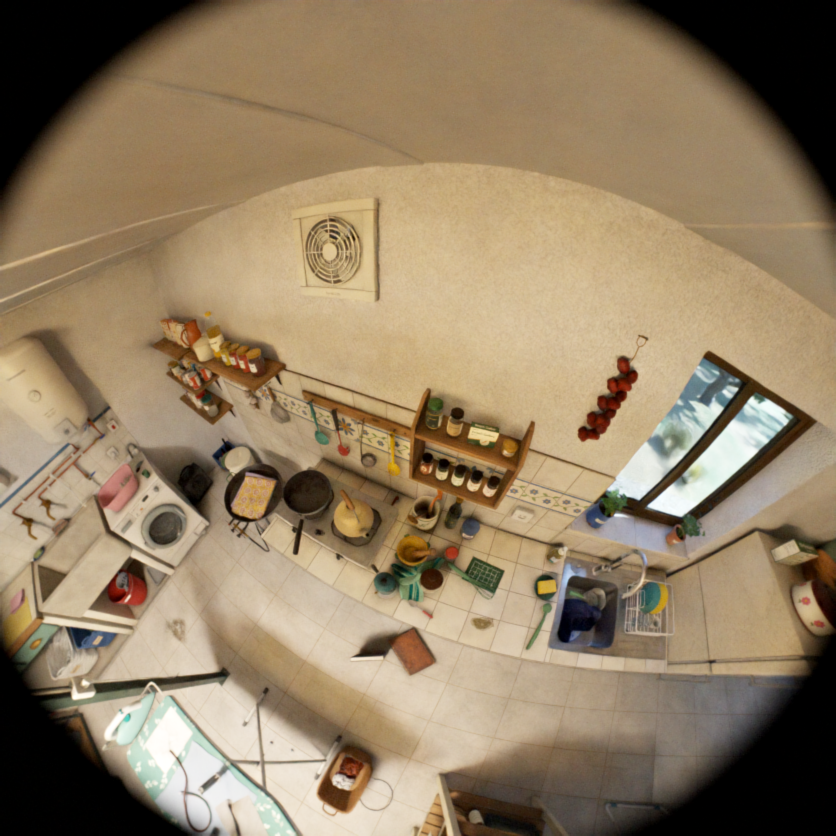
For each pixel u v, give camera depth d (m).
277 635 1.326
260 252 0.742
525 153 0.251
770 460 0.439
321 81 0.092
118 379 1.151
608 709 0.808
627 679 0.943
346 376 0.987
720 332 0.320
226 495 1.421
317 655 1.271
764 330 0.239
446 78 0.096
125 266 0.910
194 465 2.048
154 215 0.325
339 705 1.000
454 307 0.644
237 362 1.027
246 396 1.395
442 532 1.229
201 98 0.064
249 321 1.024
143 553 1.167
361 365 0.920
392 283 0.665
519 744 0.759
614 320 0.472
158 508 1.304
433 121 0.187
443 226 0.509
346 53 0.064
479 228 0.482
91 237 0.222
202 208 0.468
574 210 0.362
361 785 0.535
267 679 1.042
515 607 0.931
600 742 0.634
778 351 0.232
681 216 0.221
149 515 1.219
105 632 0.710
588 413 0.638
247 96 0.086
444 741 0.830
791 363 0.217
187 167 0.176
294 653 1.248
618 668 0.602
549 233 0.423
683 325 0.375
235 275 0.864
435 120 0.184
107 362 1.025
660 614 0.727
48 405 0.534
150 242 0.652
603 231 0.361
